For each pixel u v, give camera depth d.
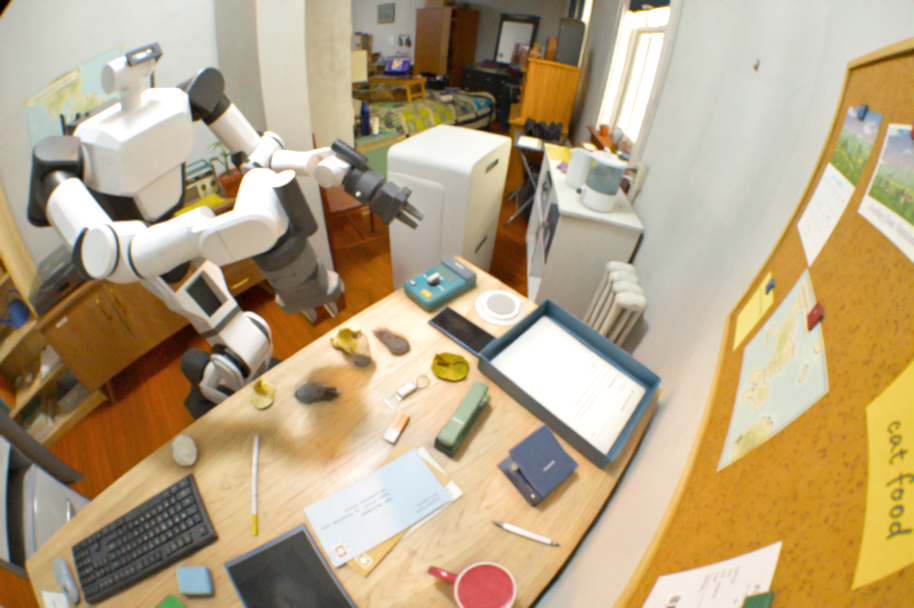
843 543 0.052
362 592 0.378
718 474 0.228
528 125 2.237
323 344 0.700
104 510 0.324
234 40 0.836
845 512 0.063
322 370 0.654
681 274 0.978
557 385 0.670
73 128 0.280
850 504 0.063
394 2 5.090
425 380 0.665
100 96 0.653
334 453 0.536
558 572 0.468
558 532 0.471
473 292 0.860
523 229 2.553
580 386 0.672
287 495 0.468
